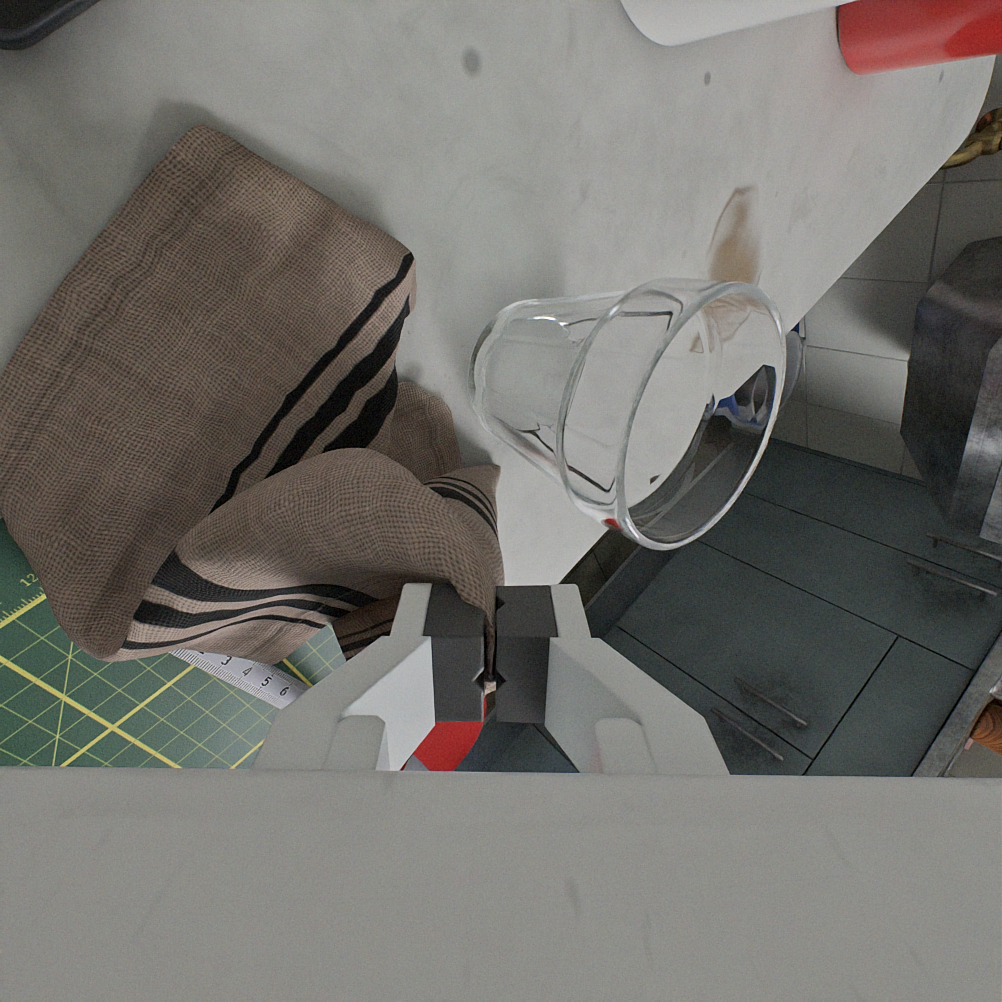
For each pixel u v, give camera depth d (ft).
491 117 0.602
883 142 1.133
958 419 3.021
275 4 0.454
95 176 0.425
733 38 0.777
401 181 0.568
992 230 3.216
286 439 0.568
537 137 0.645
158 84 0.428
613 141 0.714
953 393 3.009
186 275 0.477
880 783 0.166
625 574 5.661
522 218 0.672
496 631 0.291
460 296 0.659
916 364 3.366
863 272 3.912
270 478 0.415
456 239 0.629
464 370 0.701
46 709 0.532
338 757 0.200
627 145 0.731
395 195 0.569
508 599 0.302
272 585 0.449
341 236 0.516
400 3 0.509
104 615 0.461
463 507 0.463
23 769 0.171
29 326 0.433
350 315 0.542
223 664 0.628
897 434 4.651
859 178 1.127
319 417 0.577
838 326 4.345
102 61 0.405
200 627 0.478
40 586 0.492
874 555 4.544
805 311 1.190
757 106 0.859
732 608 4.743
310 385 0.559
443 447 0.718
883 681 3.937
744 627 4.594
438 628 0.278
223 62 0.447
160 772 0.169
